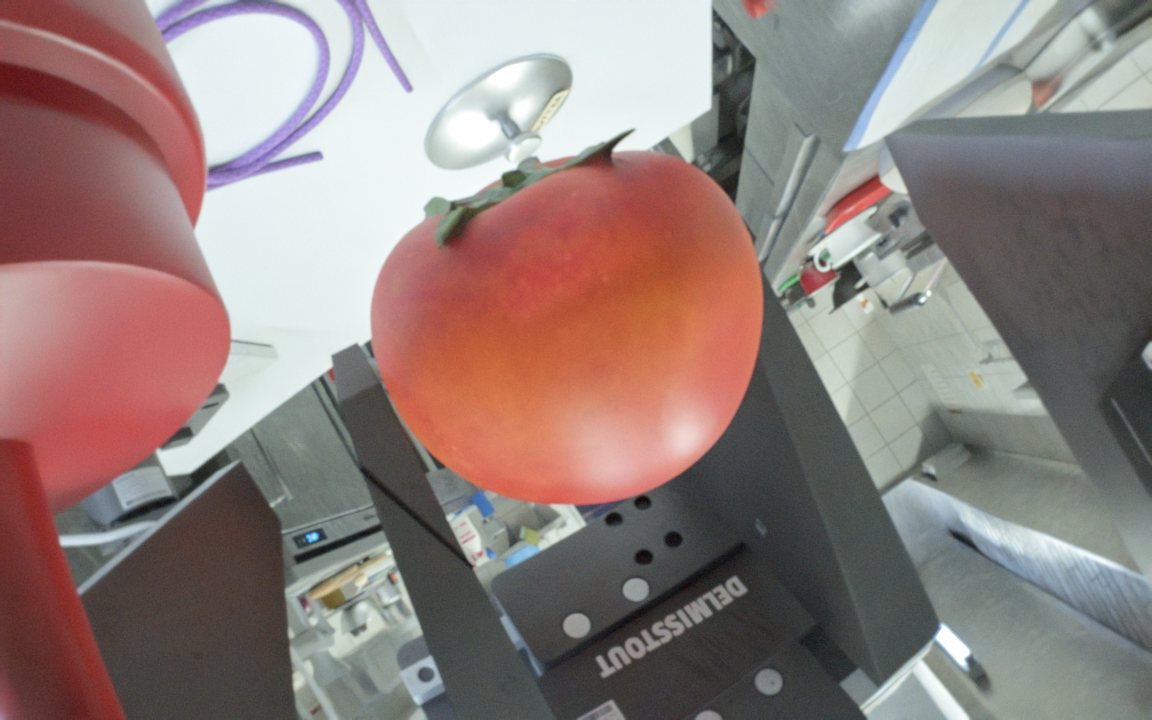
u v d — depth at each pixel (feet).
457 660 0.335
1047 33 2.451
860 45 1.498
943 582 10.455
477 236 0.286
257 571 0.275
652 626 0.490
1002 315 0.202
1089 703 5.708
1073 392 0.170
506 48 1.170
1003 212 0.167
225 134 0.943
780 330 0.407
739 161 10.424
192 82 0.813
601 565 0.518
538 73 1.269
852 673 0.471
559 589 0.506
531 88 1.290
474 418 0.285
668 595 0.508
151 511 1.376
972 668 7.399
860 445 12.340
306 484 6.534
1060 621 7.250
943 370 10.532
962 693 5.039
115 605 0.204
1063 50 2.554
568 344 0.265
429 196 1.512
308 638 5.740
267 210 1.185
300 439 6.925
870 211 4.152
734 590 0.504
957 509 10.015
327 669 5.691
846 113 1.821
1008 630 7.873
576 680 0.466
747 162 4.131
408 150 1.292
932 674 5.620
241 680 0.238
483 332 0.272
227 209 1.107
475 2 1.009
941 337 9.796
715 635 0.481
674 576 0.507
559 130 1.583
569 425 0.277
